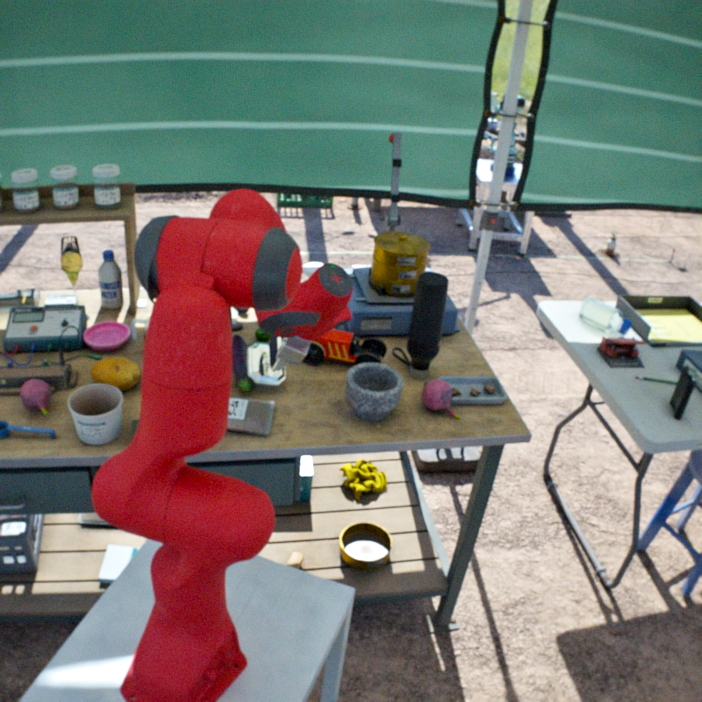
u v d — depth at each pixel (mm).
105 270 1847
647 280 4396
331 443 1504
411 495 2239
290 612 1176
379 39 1809
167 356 782
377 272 1875
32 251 4031
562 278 4268
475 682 1892
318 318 1256
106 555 1892
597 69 1940
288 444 1490
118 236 4277
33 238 4192
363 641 1995
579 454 2809
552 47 1894
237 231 831
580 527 2451
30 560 1802
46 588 1792
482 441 1567
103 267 1849
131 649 1079
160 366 788
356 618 2062
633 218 5456
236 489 876
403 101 1920
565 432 2929
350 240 4459
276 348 1563
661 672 1922
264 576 1239
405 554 2025
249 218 904
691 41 1906
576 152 2089
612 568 2287
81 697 990
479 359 1839
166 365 785
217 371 806
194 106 1819
